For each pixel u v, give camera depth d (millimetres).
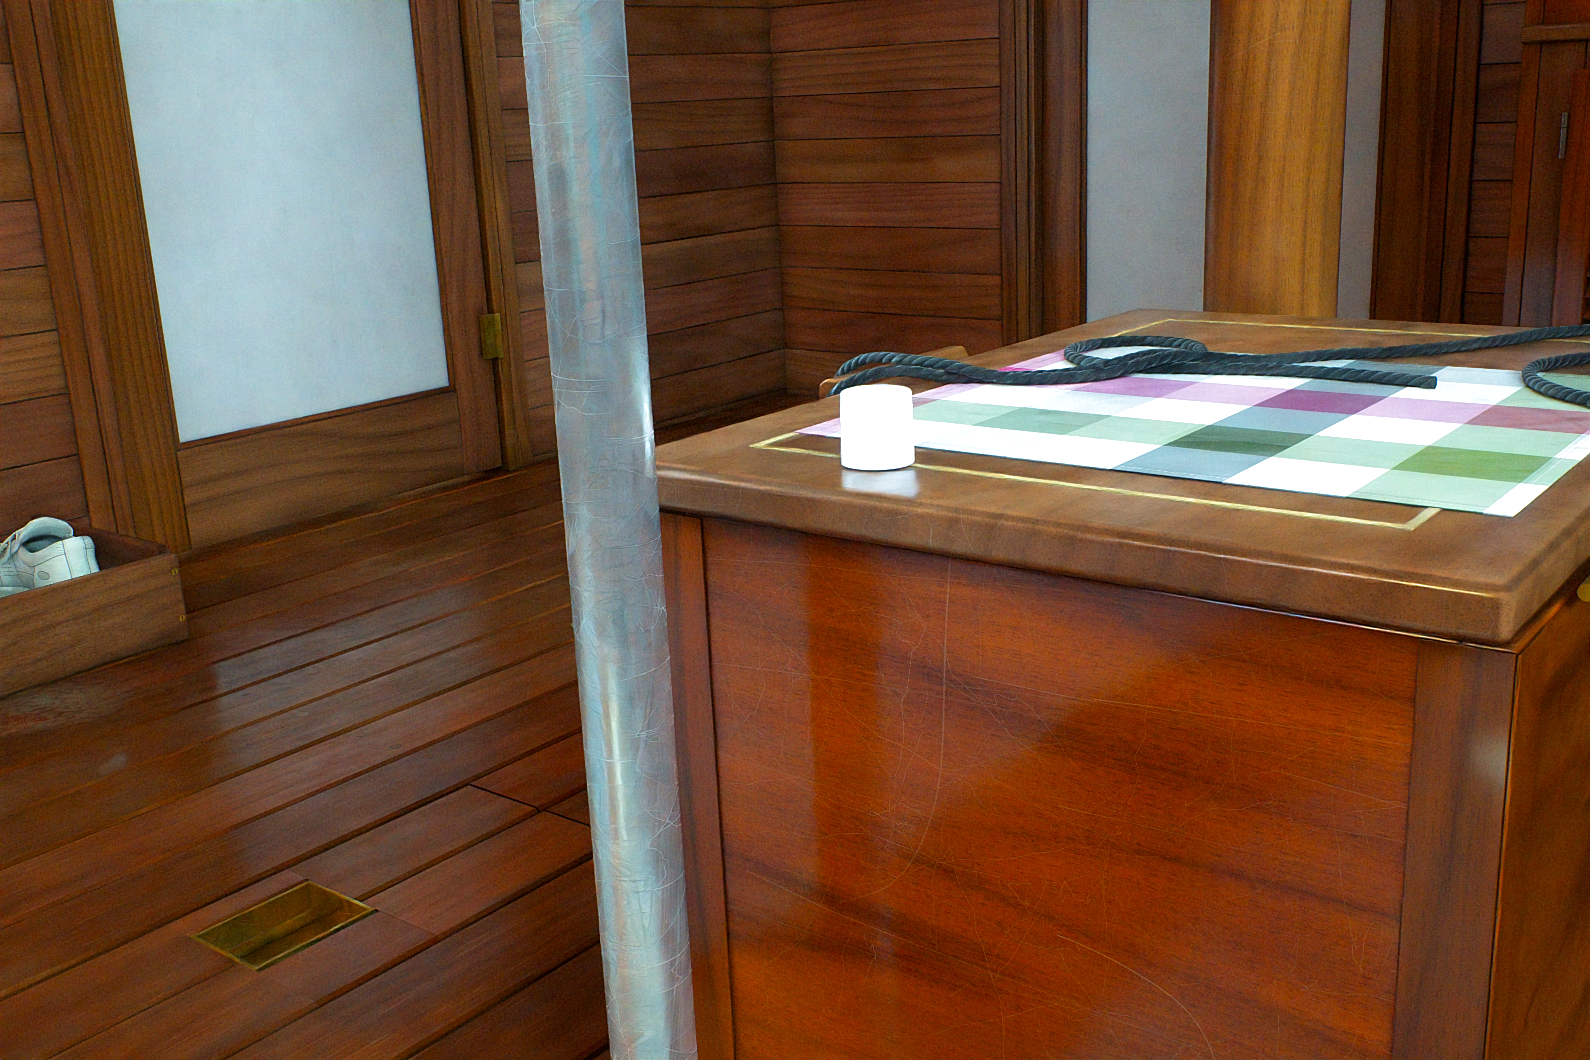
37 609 1851
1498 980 542
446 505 2637
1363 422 726
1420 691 530
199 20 2307
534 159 598
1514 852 536
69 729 1730
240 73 2370
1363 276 2690
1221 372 854
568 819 1457
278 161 2439
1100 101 2909
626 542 628
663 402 3179
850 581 674
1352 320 1028
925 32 3059
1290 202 1091
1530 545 533
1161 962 622
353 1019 1151
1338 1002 578
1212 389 819
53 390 2197
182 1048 1125
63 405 2211
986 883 667
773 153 3346
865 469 680
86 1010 1179
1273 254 1102
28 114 2111
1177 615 581
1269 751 571
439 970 1211
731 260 3284
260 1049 1119
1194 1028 620
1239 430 722
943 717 660
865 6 3128
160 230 2303
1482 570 509
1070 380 850
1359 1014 574
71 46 2156
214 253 2375
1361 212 2667
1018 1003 672
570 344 607
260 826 1471
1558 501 585
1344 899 567
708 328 3256
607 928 678
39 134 2125
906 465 683
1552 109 1861
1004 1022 679
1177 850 605
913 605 656
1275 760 571
